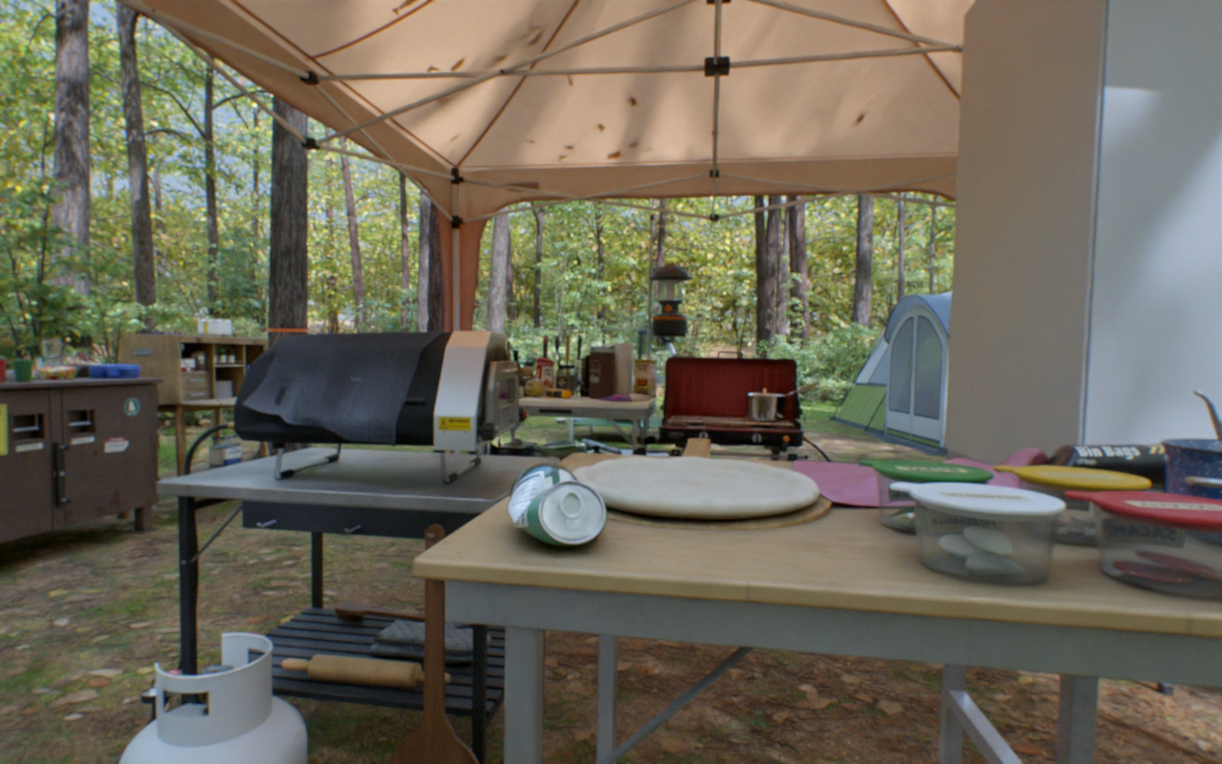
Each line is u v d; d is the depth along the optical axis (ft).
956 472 2.118
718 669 1.834
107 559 10.917
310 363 5.105
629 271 132.606
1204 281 3.479
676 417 10.475
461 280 13.420
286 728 4.228
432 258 30.907
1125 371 3.555
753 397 9.897
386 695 5.180
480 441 5.001
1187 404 3.520
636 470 2.854
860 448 26.349
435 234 30.755
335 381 5.035
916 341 28.010
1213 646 1.510
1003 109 4.636
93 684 6.828
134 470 12.199
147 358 13.317
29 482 10.325
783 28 9.657
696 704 6.640
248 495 4.991
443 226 12.912
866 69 10.149
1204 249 3.472
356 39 8.230
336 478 5.373
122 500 11.966
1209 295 3.479
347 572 10.458
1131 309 3.536
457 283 13.271
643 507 2.156
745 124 11.308
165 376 13.270
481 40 9.166
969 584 1.623
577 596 1.751
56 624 8.302
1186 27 3.432
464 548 1.855
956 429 5.334
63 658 7.394
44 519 10.573
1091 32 3.598
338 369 5.075
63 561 10.756
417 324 43.711
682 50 10.105
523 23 9.294
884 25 9.602
